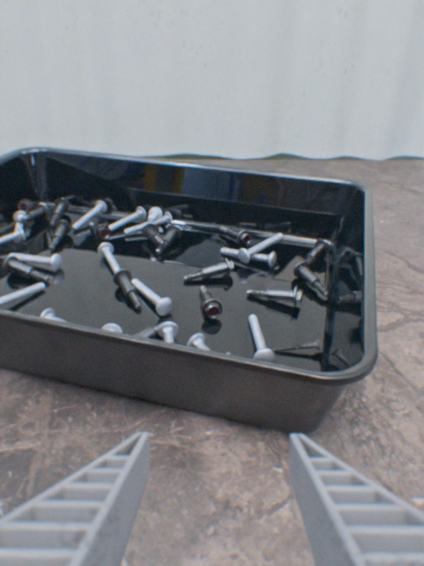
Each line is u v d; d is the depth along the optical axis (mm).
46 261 402
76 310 353
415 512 95
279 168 692
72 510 98
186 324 341
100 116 714
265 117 711
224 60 671
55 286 381
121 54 654
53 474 234
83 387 288
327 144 733
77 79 683
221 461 243
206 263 422
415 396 288
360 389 292
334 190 451
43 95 678
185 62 683
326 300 376
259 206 474
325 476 117
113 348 243
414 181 654
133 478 123
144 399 274
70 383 291
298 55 689
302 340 330
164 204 500
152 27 645
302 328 342
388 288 399
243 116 699
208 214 491
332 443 255
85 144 733
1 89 669
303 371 209
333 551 92
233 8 633
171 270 408
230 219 486
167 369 243
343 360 257
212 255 436
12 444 250
